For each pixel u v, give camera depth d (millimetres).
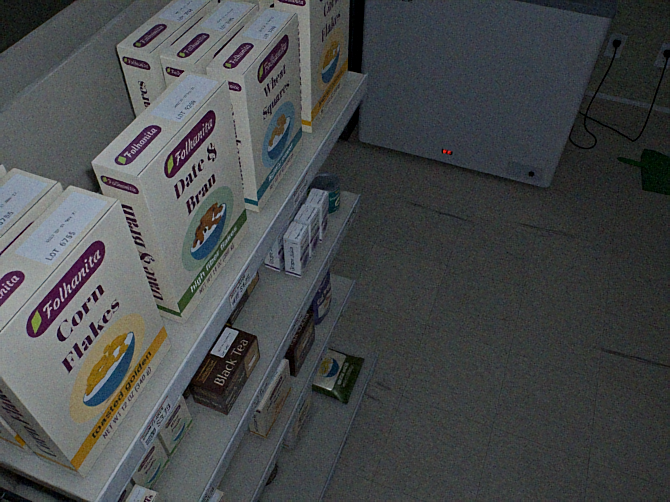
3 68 859
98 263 593
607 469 1860
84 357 615
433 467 1859
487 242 2479
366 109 2688
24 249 553
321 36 1003
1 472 964
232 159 812
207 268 838
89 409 651
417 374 2072
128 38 832
